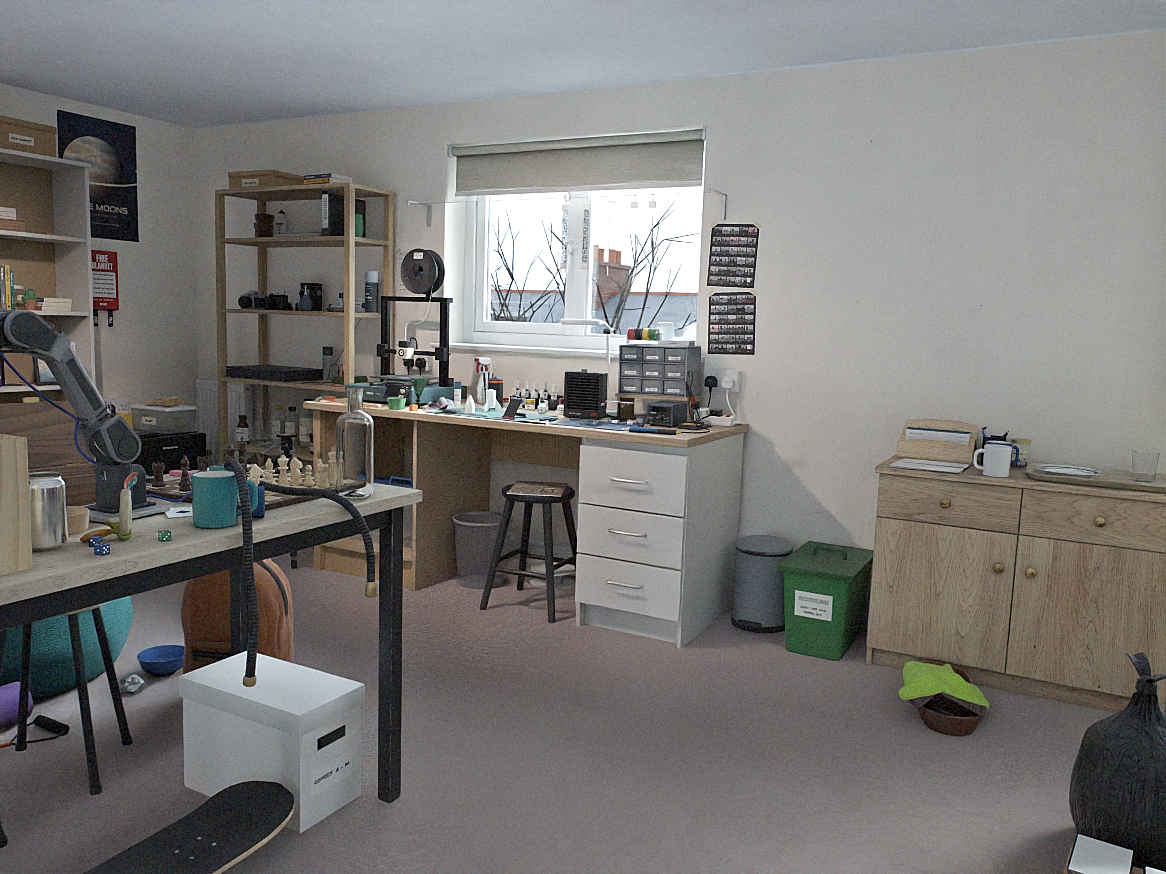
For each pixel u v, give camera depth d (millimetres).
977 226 3224
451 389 4124
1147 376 3021
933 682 2709
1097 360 3086
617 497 3307
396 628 2120
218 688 2111
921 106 3275
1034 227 3139
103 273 4647
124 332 4828
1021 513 2872
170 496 1907
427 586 3907
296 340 4858
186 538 1595
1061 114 3069
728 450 3527
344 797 2146
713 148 3660
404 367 4523
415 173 4380
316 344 4791
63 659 2622
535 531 4241
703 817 2150
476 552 3861
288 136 4749
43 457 1888
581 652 3194
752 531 3732
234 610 2358
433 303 4401
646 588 3285
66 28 3315
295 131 4722
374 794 2201
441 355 4050
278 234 4455
